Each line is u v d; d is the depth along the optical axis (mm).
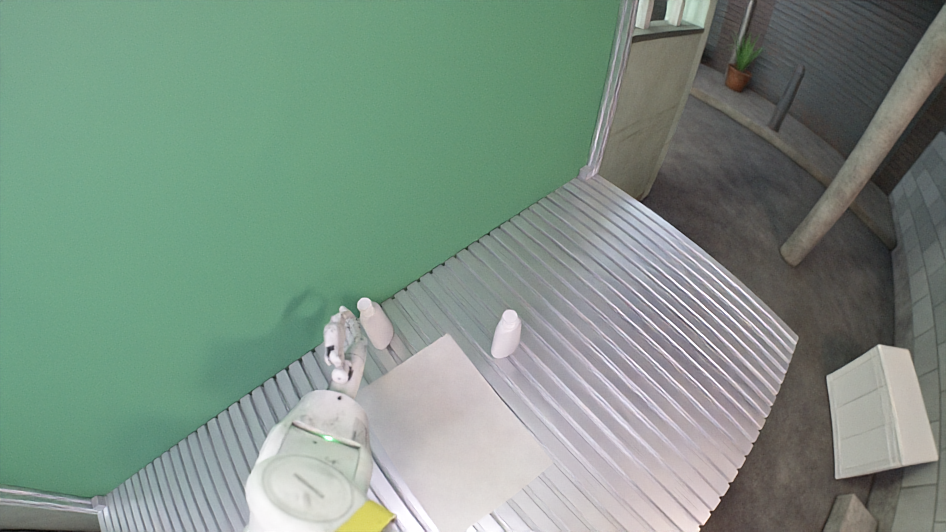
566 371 556
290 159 347
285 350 548
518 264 695
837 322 1296
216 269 361
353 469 242
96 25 114
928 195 1120
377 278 598
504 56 442
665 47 912
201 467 450
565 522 410
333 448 253
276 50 254
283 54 262
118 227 234
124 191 222
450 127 476
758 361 529
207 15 185
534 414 517
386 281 622
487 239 739
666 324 593
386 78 357
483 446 490
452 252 707
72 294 213
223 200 317
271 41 245
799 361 1215
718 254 1656
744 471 978
